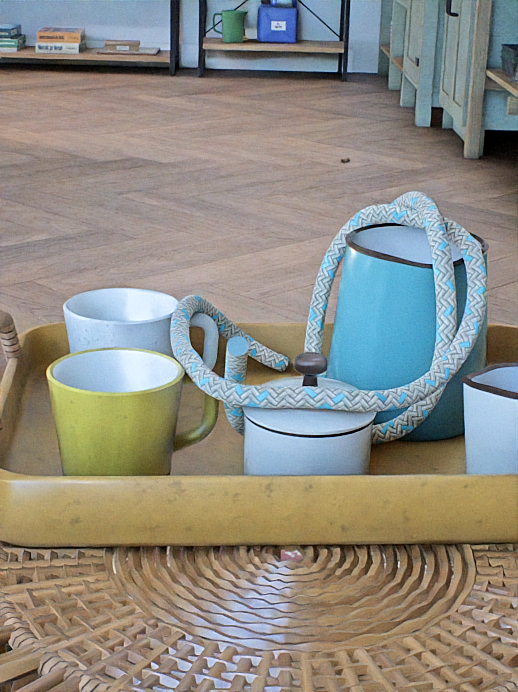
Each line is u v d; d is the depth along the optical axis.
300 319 2.553
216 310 0.862
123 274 2.829
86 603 0.623
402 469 0.764
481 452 0.714
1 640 0.596
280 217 3.399
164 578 0.653
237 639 0.598
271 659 0.582
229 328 0.877
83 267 2.875
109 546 0.674
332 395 0.680
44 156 4.127
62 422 0.702
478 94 4.233
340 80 6.220
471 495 0.677
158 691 0.559
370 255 0.784
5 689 1.015
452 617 0.622
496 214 3.507
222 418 0.832
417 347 0.777
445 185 3.866
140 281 2.780
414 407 0.759
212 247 3.077
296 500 0.671
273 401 0.682
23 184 3.706
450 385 0.794
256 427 0.699
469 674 0.578
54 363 0.723
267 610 0.622
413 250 0.861
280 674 0.570
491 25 4.222
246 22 6.477
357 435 0.696
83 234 3.163
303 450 0.687
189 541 0.675
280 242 3.143
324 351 0.925
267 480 0.667
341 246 0.860
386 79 6.309
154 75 6.199
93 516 0.665
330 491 0.671
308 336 0.869
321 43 6.319
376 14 6.465
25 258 2.934
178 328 0.779
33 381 0.884
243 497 0.668
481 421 0.708
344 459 0.695
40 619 0.608
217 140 4.505
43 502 0.661
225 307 2.616
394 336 0.783
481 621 0.621
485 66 4.203
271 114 5.116
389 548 0.686
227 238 3.167
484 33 4.168
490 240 3.223
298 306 2.637
